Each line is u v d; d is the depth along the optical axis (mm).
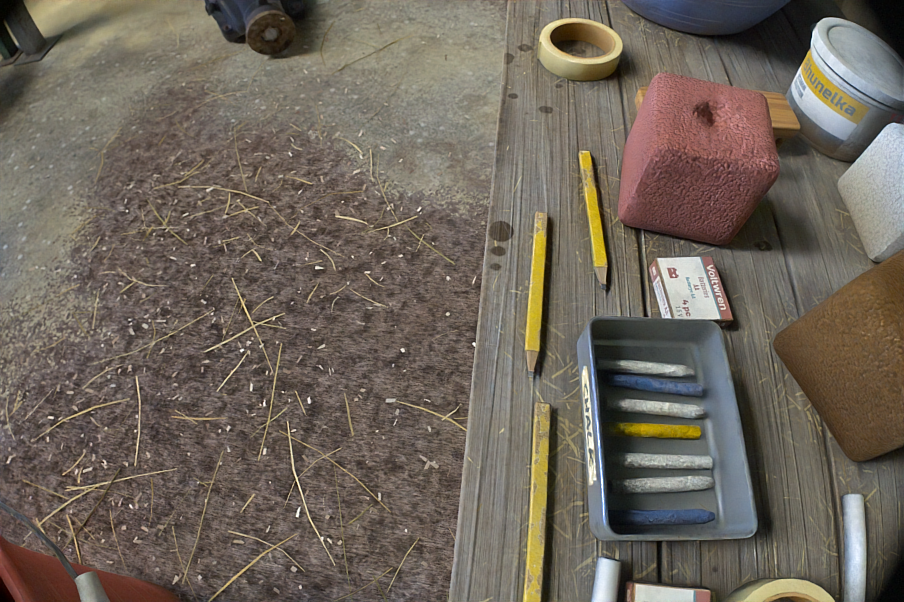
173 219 700
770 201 428
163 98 852
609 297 381
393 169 731
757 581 269
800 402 331
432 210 688
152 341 601
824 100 414
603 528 268
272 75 865
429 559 469
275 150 761
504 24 915
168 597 426
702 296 358
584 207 426
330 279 635
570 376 350
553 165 453
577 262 398
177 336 603
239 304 622
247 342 594
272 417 546
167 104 838
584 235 411
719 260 394
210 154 765
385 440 529
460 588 286
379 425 537
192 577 463
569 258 401
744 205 347
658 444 319
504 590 284
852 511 278
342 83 841
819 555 279
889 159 350
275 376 570
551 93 504
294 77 857
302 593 456
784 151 457
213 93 845
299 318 608
